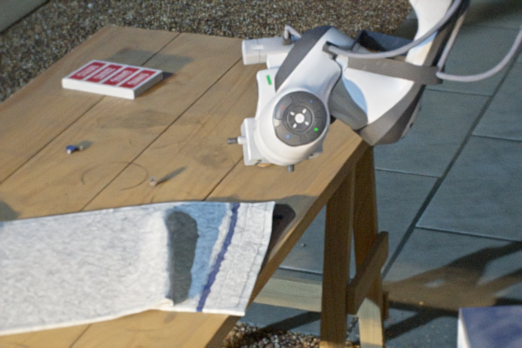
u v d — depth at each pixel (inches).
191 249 87.01
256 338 136.82
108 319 80.57
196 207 91.84
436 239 152.69
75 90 109.82
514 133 175.68
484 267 147.22
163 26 212.23
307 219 91.50
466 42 202.91
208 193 93.99
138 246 87.43
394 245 151.66
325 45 77.10
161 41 118.52
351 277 146.20
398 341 135.50
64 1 222.97
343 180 106.11
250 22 212.32
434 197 161.28
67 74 112.72
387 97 77.68
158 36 119.56
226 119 104.31
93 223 90.28
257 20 213.67
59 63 114.81
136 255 86.50
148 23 213.13
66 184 95.66
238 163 97.84
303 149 76.69
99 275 84.53
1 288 83.50
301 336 136.88
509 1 217.37
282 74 78.21
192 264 85.40
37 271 85.14
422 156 170.54
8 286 83.68
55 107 107.05
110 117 105.16
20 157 99.55
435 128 177.53
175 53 116.06
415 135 175.85
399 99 77.63
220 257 86.08
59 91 109.73
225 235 88.46
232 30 209.97
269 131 76.78
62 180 96.21
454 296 142.35
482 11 213.83
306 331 137.38
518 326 81.06
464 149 172.12
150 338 78.73
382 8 216.88
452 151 171.56
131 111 106.03
